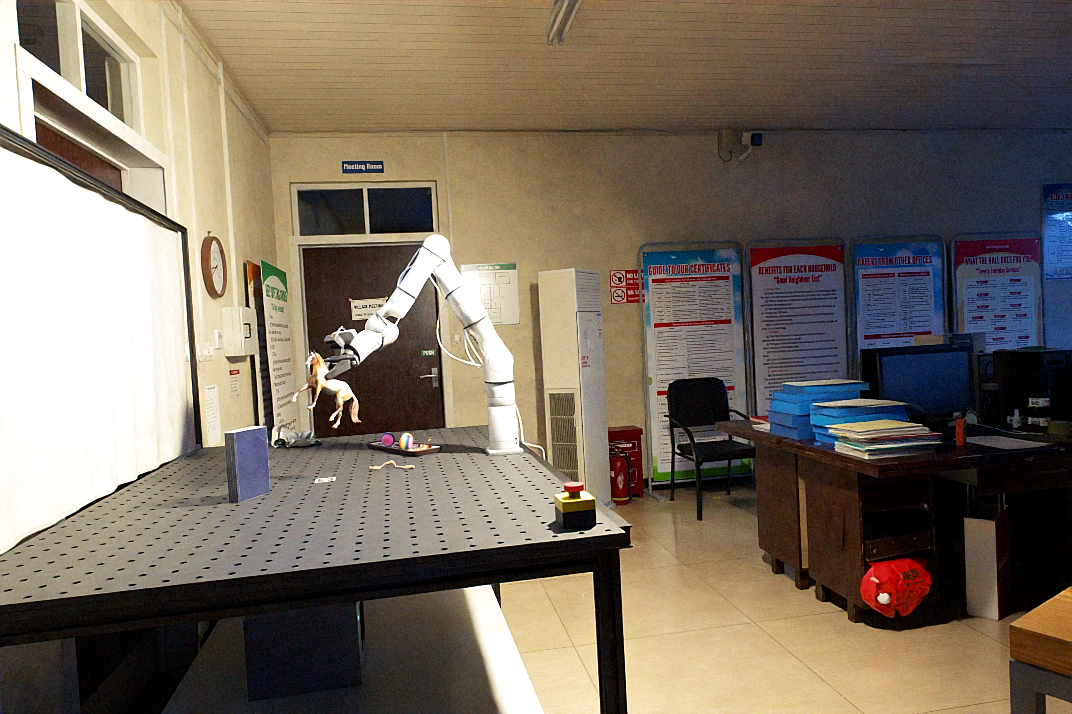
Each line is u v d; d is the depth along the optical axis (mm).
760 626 2992
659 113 5127
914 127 5893
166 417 2528
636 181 5545
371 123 4995
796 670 2599
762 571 3652
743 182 5698
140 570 1252
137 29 2639
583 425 4766
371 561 1231
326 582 1215
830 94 4906
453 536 1359
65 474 1725
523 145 5385
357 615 2187
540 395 5455
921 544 2907
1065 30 3993
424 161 5261
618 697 1342
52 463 1663
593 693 2513
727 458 4761
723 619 3084
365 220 5267
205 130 3462
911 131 5937
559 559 1310
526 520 1448
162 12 2893
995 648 2685
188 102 3214
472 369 5361
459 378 5345
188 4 3151
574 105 4842
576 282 4738
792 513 3365
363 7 3268
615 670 1348
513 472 1964
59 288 1738
